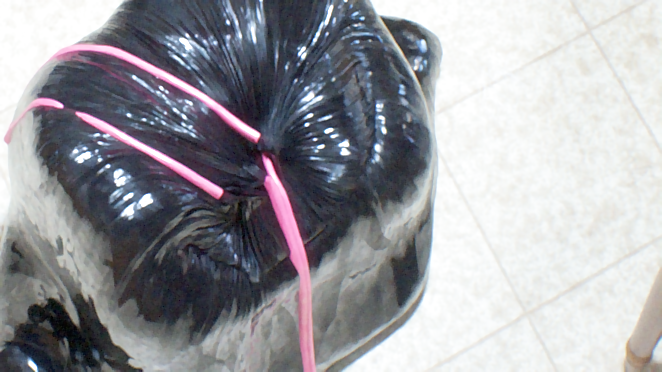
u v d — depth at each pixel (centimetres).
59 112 191.5
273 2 195.8
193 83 193.0
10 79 236.0
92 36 198.8
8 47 238.1
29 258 208.8
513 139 229.4
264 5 195.4
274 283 195.9
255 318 196.8
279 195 192.9
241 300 193.8
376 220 199.7
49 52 237.5
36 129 192.8
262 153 194.8
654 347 207.7
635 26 236.0
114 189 187.9
